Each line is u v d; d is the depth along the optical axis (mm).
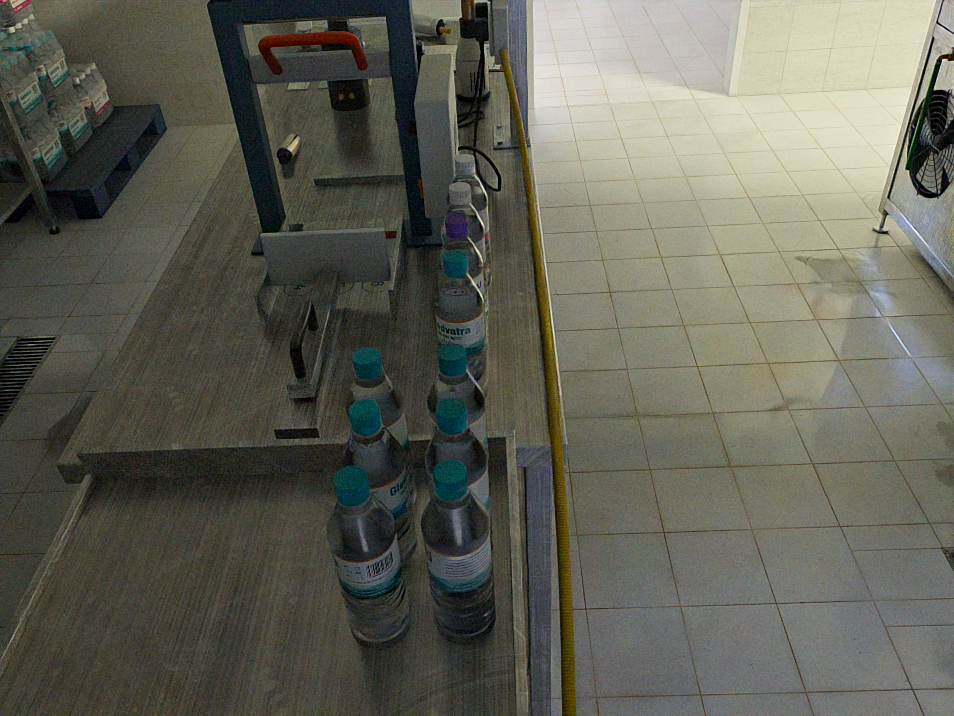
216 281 1453
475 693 818
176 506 1039
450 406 807
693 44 4692
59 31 3880
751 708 1617
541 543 1238
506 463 1060
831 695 1629
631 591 1845
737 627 1759
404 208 1628
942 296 2653
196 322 1356
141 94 4064
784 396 2322
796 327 2569
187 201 3496
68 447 1135
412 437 1039
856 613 1769
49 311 2884
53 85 3454
